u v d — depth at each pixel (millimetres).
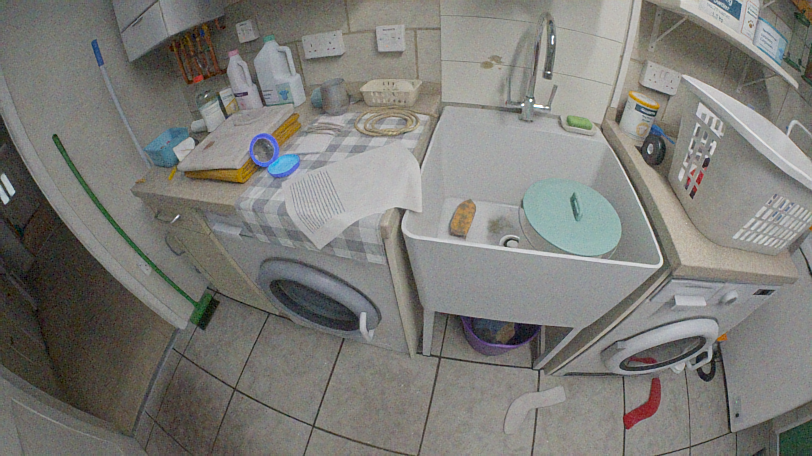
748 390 528
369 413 990
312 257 708
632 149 641
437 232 925
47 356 734
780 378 345
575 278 502
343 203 522
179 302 1208
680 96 616
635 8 483
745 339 680
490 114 852
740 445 440
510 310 666
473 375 1088
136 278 921
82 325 1094
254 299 1114
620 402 887
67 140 474
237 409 956
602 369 892
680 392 820
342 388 1067
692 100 383
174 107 1027
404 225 534
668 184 532
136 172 883
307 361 1150
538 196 645
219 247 794
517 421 914
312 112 852
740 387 594
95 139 619
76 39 348
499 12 643
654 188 522
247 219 565
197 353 1129
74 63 390
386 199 524
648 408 816
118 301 1302
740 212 302
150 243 1011
